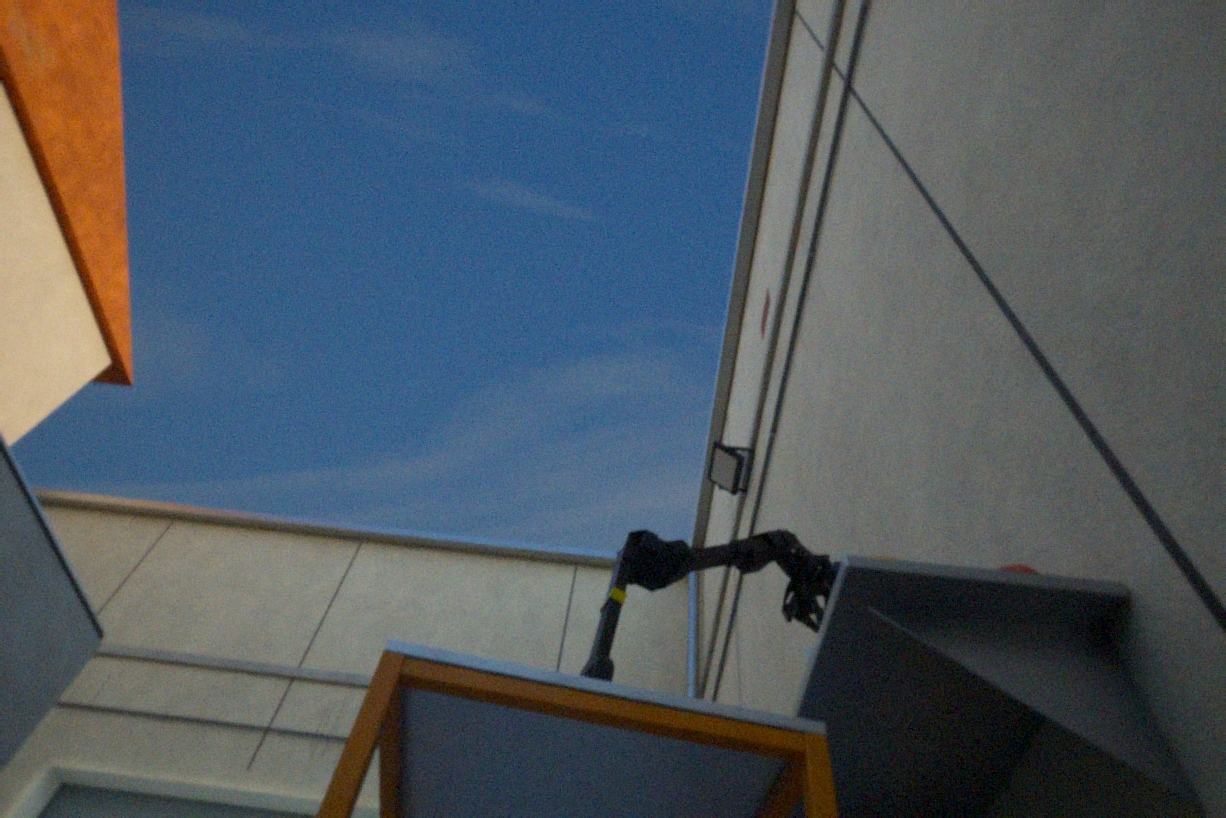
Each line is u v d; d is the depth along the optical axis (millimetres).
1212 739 686
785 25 3881
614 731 824
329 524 6394
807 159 2929
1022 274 1133
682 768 853
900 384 1647
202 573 6023
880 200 1942
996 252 1230
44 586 2476
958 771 1028
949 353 1388
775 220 3813
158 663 5336
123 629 5553
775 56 3969
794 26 3793
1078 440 943
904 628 838
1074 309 981
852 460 1971
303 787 4675
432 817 979
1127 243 882
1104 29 977
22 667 2413
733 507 4385
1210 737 688
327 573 6091
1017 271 1150
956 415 1328
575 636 5713
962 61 1461
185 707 5072
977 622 849
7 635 2342
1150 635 778
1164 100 843
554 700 771
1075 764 883
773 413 3303
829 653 913
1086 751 865
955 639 828
